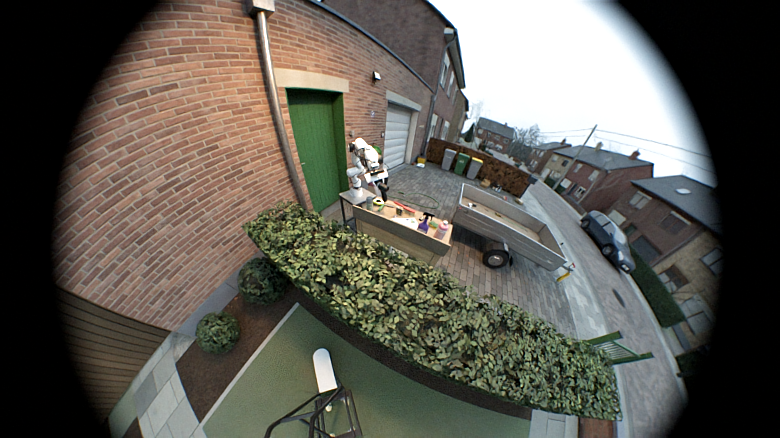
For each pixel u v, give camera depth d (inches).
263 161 45.30
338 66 44.72
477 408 34.74
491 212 95.17
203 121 19.47
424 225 45.64
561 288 74.93
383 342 23.61
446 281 31.64
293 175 59.31
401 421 33.04
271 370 37.95
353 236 40.55
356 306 28.39
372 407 35.81
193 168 23.39
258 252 60.90
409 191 141.30
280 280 51.35
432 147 219.81
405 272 32.82
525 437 23.20
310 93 49.86
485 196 95.65
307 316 55.02
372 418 33.26
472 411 34.21
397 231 48.46
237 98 23.99
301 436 25.47
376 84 71.66
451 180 185.25
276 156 49.42
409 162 210.83
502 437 25.53
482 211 93.57
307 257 33.32
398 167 195.00
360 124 83.58
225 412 22.26
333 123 73.80
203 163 25.63
